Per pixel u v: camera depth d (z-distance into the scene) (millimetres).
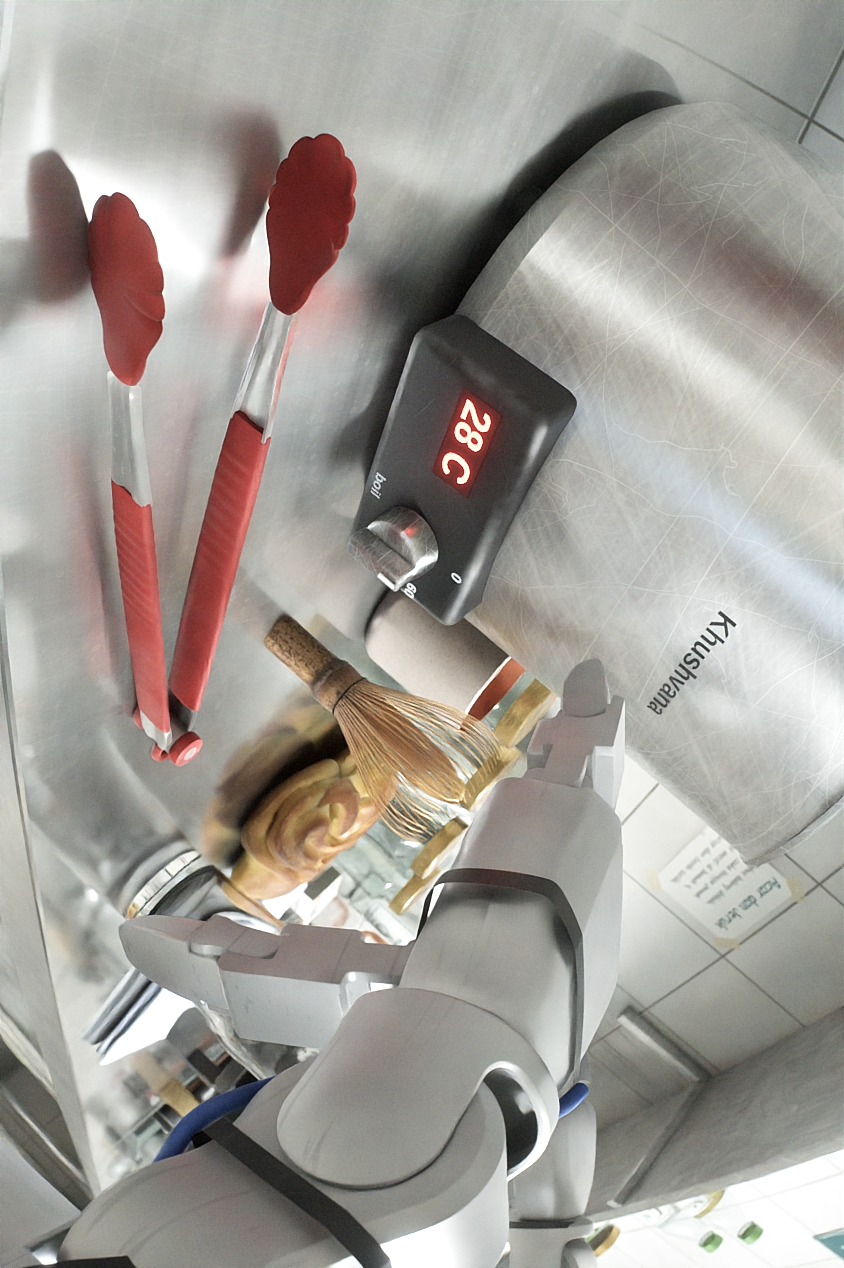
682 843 1037
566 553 374
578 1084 248
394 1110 181
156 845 554
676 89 399
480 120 307
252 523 388
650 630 365
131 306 216
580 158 361
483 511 374
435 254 351
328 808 671
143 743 446
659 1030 1237
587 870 246
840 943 948
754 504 327
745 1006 1098
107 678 377
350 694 461
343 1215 159
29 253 205
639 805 1052
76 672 355
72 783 413
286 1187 166
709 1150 978
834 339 317
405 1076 189
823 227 332
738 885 1007
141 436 257
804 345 319
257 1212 162
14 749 355
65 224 208
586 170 351
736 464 328
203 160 227
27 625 309
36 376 236
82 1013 670
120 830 494
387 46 244
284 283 269
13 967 695
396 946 256
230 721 515
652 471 342
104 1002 697
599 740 294
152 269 204
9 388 231
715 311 328
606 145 357
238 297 281
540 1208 552
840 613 319
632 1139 1275
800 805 358
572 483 360
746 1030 1119
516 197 363
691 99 418
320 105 244
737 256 329
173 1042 1045
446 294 380
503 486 362
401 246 329
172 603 380
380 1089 186
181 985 272
